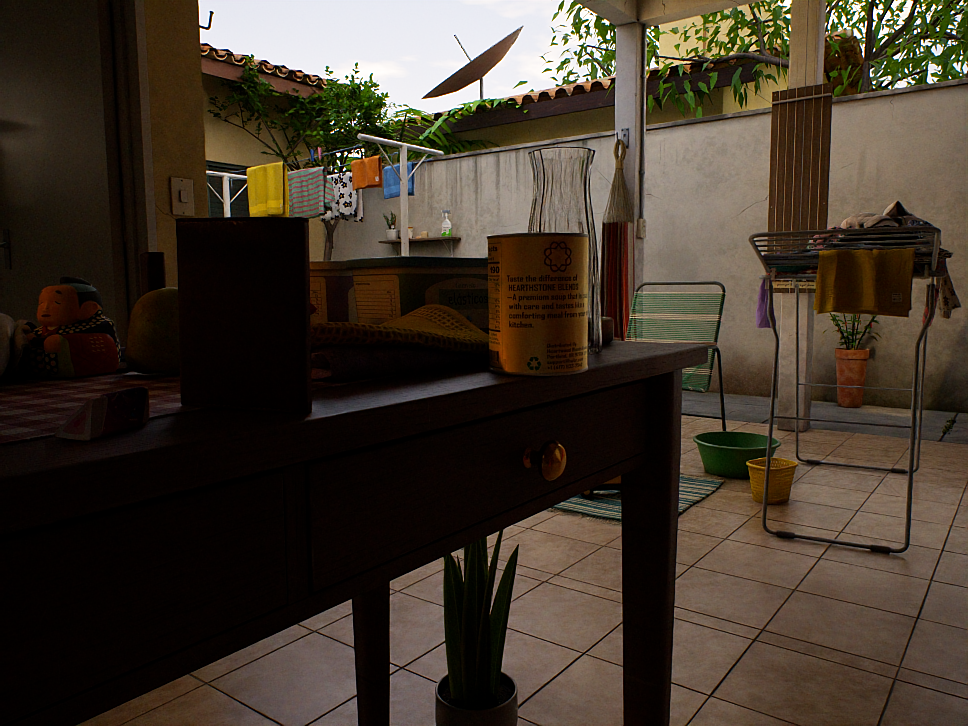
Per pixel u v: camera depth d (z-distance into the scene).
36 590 0.321
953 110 4.689
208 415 0.405
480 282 0.894
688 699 1.510
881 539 2.448
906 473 3.290
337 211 5.548
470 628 1.250
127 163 2.326
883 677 1.588
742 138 5.492
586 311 0.587
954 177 4.717
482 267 0.891
